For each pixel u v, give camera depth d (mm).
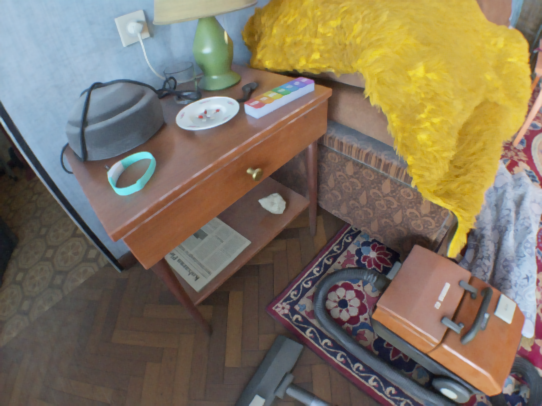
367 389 642
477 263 779
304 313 833
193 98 641
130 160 502
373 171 777
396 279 655
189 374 734
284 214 877
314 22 645
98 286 981
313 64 730
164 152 520
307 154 766
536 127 1380
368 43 534
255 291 915
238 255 789
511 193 1003
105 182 479
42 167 643
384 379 652
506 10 1191
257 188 975
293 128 602
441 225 685
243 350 778
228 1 500
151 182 460
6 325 859
